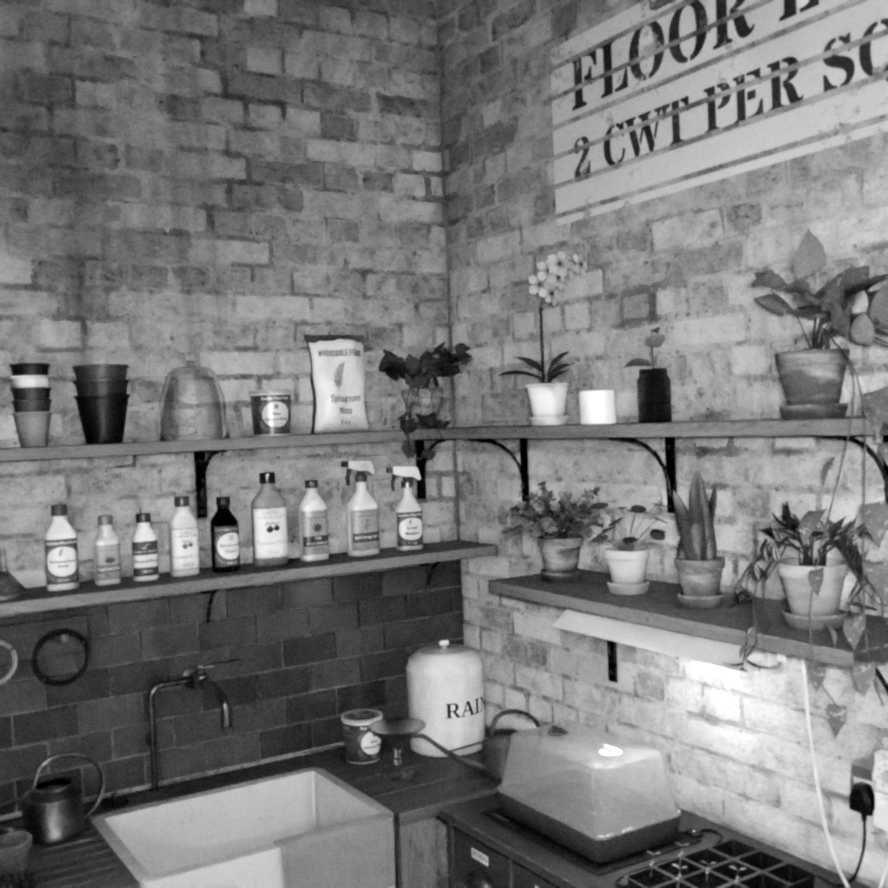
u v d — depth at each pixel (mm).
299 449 2934
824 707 2078
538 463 2847
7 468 2539
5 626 2502
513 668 2996
